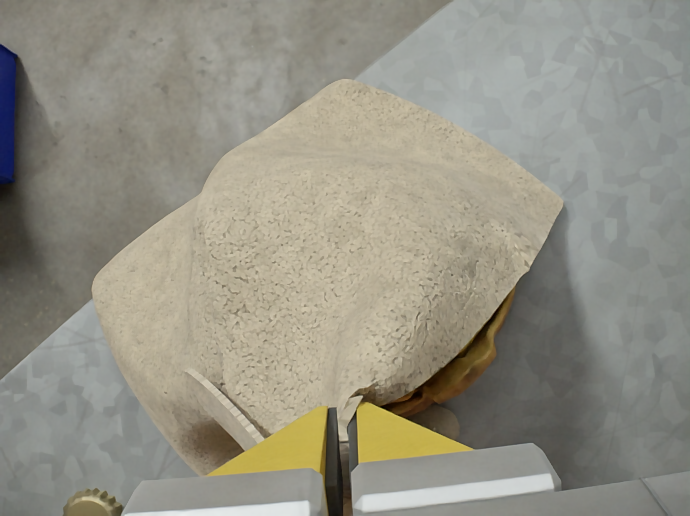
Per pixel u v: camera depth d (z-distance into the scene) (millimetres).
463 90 275
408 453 106
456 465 91
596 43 272
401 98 275
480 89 275
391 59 279
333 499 110
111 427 278
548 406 262
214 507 86
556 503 75
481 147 269
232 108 1173
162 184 1174
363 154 247
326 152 244
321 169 204
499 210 224
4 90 1182
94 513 270
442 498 85
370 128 270
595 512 72
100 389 280
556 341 264
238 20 1186
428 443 110
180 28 1196
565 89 271
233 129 1170
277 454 112
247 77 1175
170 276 260
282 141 258
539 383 263
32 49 1224
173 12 1201
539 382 263
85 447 279
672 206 263
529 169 270
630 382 259
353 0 1169
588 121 269
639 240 263
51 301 1177
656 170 265
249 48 1180
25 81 1220
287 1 1180
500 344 266
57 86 1212
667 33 269
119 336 259
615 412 259
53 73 1215
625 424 258
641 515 70
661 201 264
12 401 283
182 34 1195
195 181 1169
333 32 1167
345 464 129
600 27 272
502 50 275
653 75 268
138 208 1175
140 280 270
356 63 1158
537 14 275
